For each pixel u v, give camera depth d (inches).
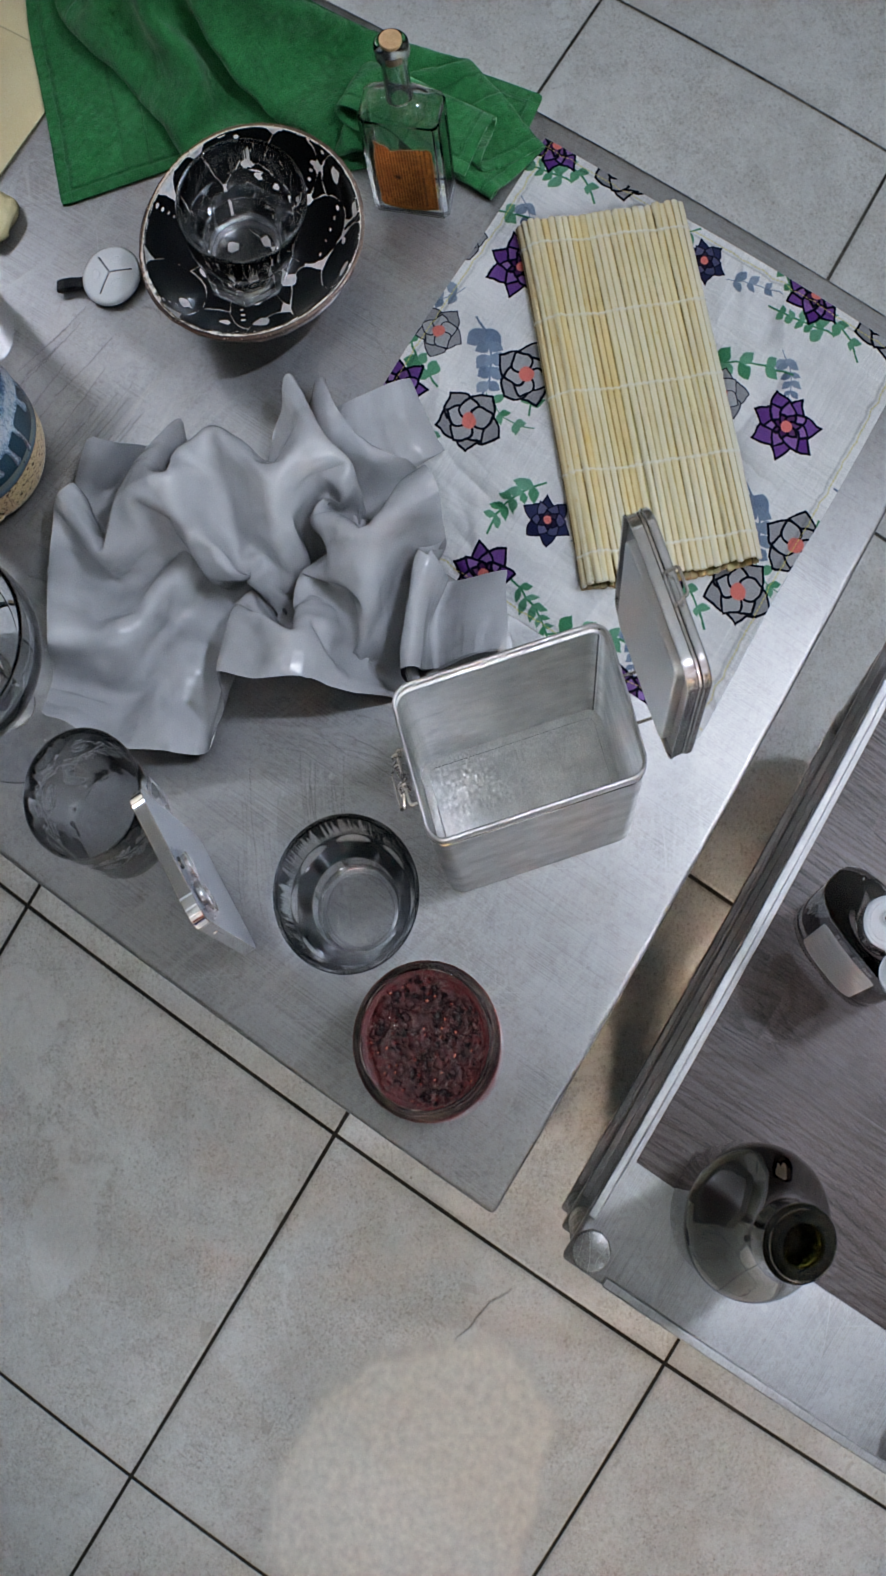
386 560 39.61
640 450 41.53
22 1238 73.96
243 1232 73.27
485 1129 39.22
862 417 41.52
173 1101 74.55
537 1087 39.30
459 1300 71.99
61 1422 72.32
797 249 79.42
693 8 82.34
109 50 44.19
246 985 40.27
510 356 42.54
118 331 43.61
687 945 73.97
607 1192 39.80
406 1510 70.49
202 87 43.47
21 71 45.33
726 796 40.15
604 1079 73.23
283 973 40.25
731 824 74.75
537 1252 72.12
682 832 40.08
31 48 45.45
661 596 28.30
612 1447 70.30
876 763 41.53
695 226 42.81
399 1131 39.37
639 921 39.79
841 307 42.13
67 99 44.96
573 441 41.55
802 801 53.70
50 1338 73.05
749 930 40.65
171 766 41.37
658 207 42.50
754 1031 40.62
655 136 81.10
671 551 40.90
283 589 41.20
